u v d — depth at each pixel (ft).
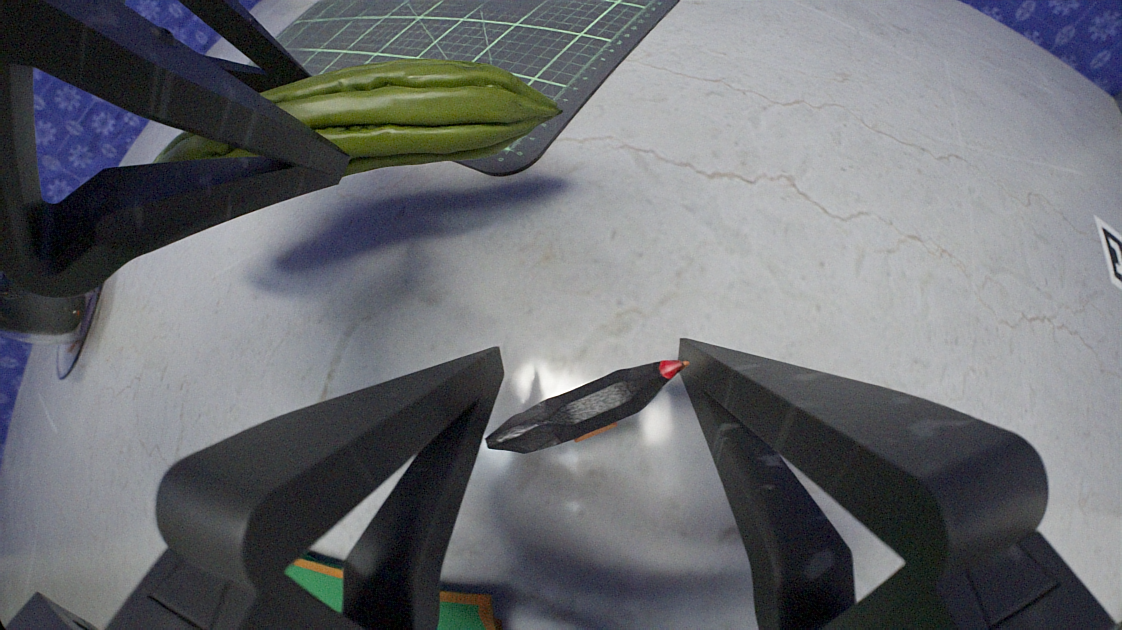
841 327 0.363
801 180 0.431
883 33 0.542
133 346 0.502
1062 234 0.346
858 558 0.278
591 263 0.423
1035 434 0.270
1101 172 0.369
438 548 0.188
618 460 0.350
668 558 0.311
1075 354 0.285
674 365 0.242
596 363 0.385
